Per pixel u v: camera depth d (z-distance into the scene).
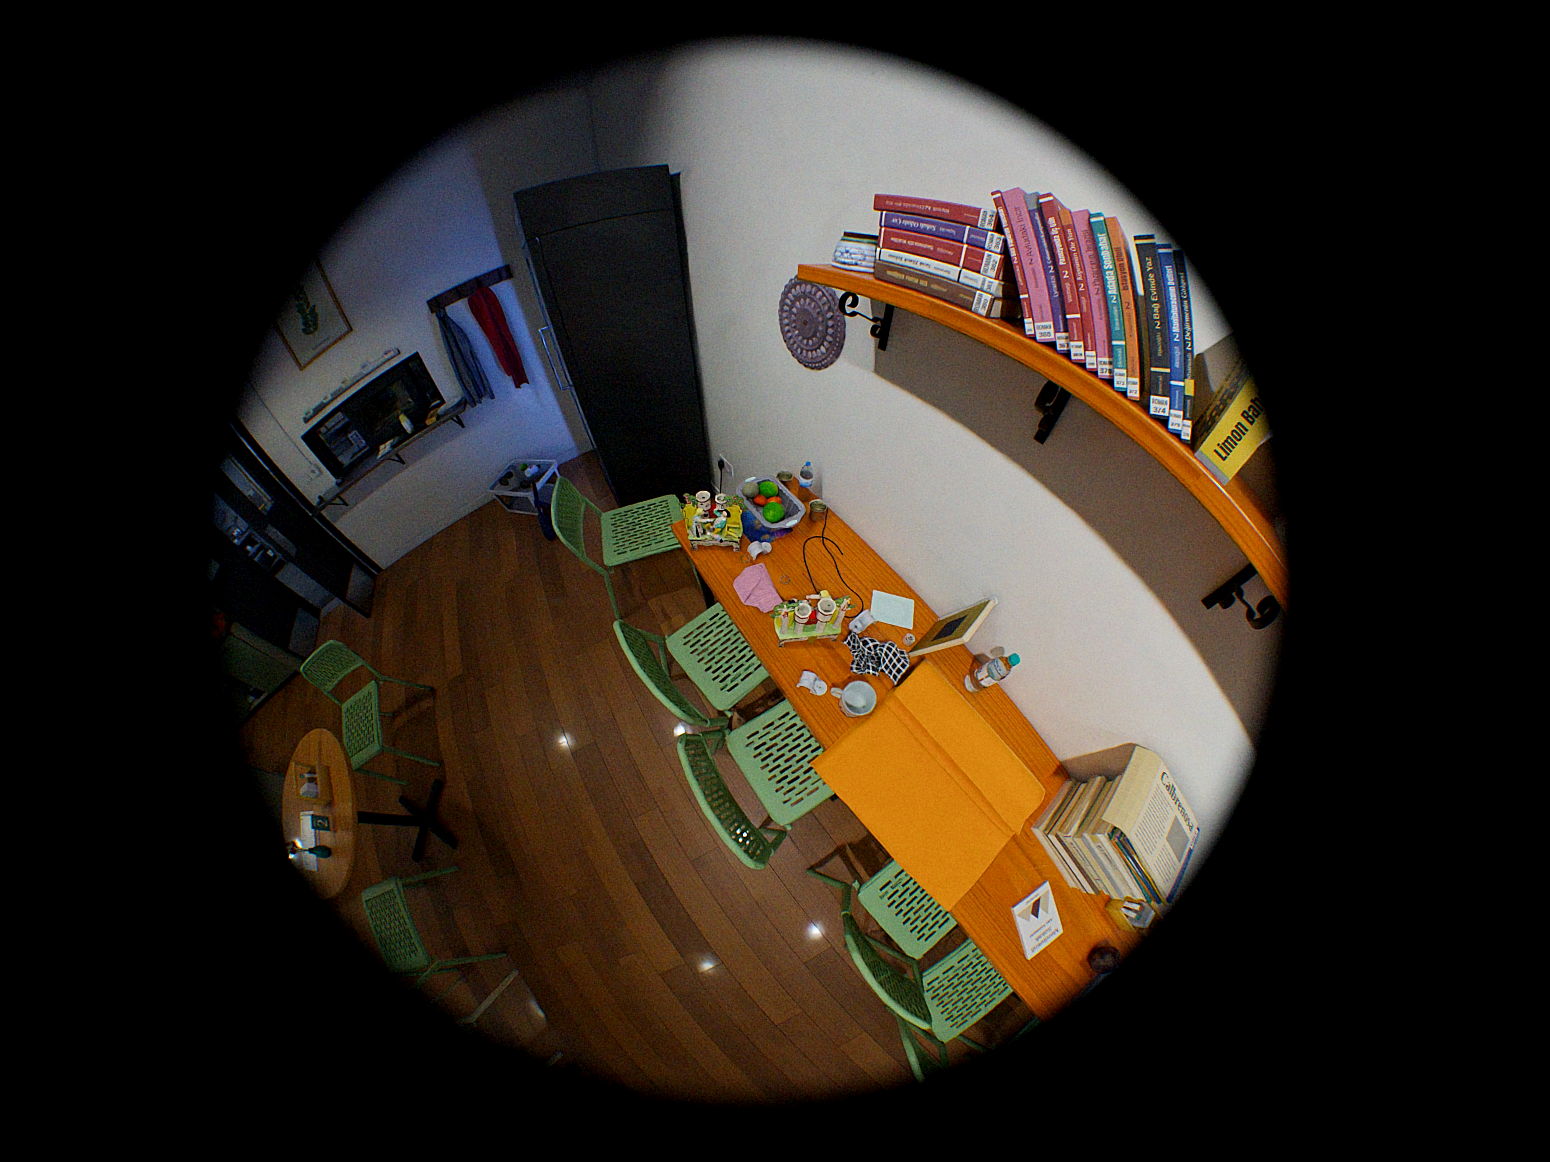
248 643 0.966
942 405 0.645
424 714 1.478
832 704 0.857
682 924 0.991
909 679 0.827
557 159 0.973
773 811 0.942
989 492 0.648
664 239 0.982
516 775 1.344
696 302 1.268
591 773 1.381
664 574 2.017
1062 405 0.408
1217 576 0.241
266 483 0.925
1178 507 0.285
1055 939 0.378
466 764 1.344
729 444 1.771
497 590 1.987
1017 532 0.624
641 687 1.632
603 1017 0.660
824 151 0.417
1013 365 0.455
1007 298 0.304
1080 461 0.429
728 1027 0.675
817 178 0.487
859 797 0.713
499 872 1.042
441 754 1.356
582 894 1.040
